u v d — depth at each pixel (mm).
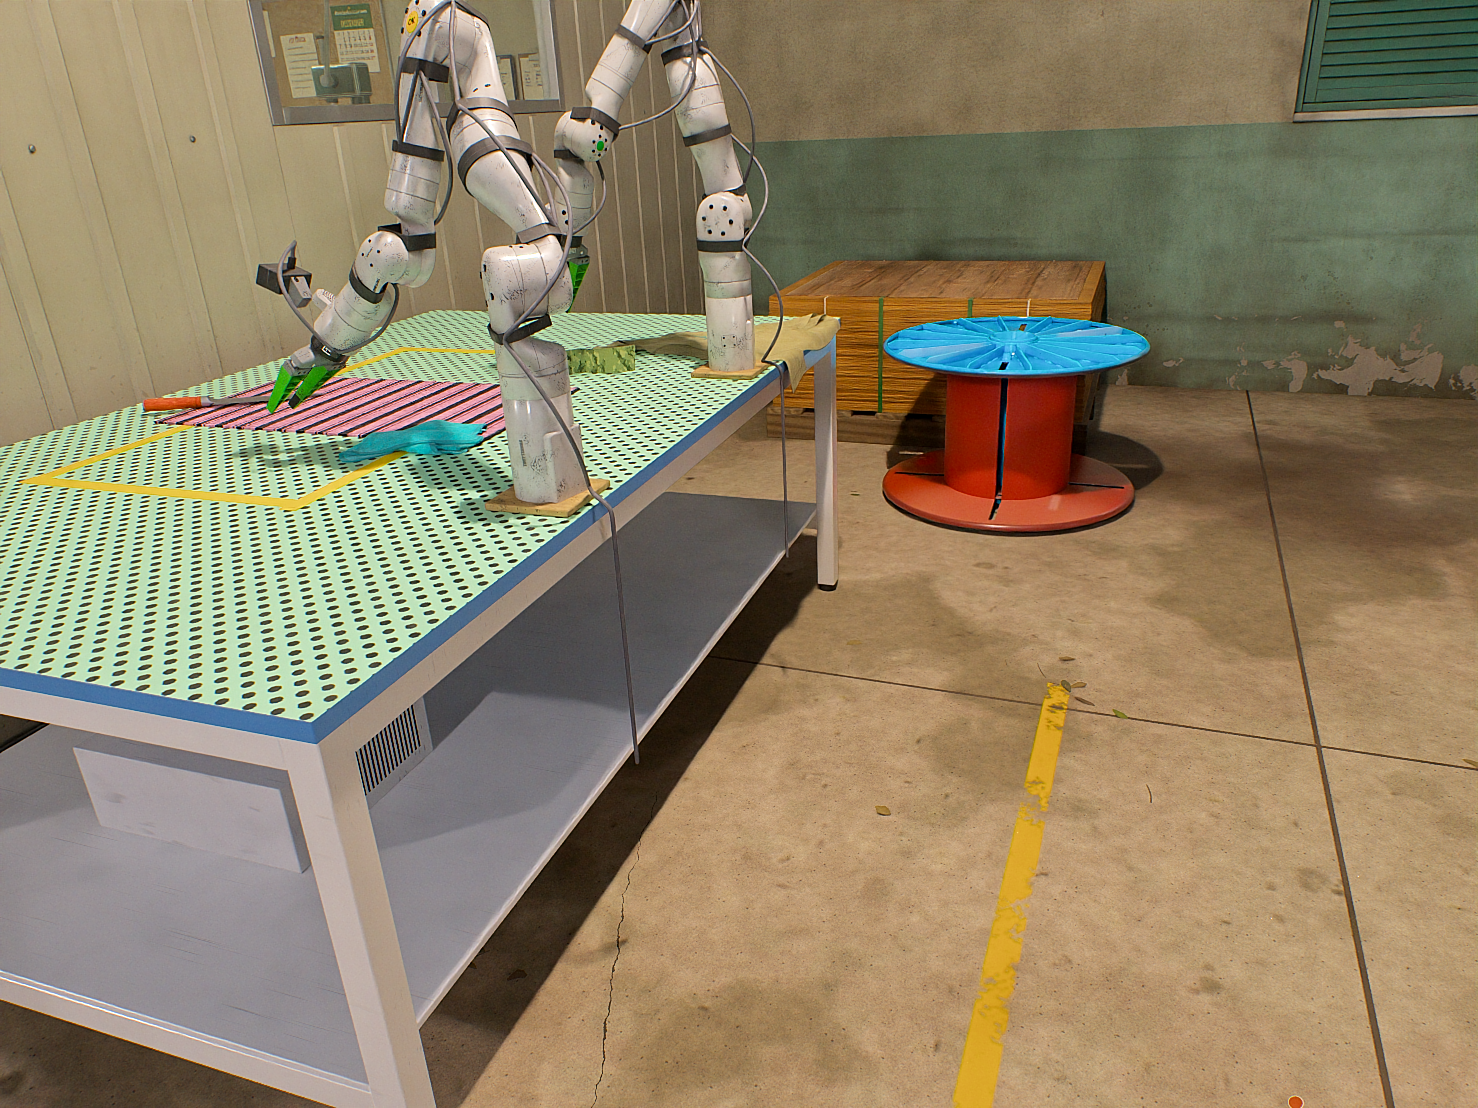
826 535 2757
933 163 4547
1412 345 4161
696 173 4750
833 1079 1417
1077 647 2476
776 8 4535
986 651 2479
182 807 1533
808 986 1567
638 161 4225
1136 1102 1363
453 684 1981
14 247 1971
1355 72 3959
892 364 3894
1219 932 1627
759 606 2759
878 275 4281
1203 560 2890
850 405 4009
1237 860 1775
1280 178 4105
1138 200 4314
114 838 1596
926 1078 1411
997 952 1610
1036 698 2277
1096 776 2010
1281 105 4012
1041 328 3472
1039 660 2428
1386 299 4133
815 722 2232
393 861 1515
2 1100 1449
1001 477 3371
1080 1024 1480
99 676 1043
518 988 1591
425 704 1918
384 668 1035
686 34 1894
